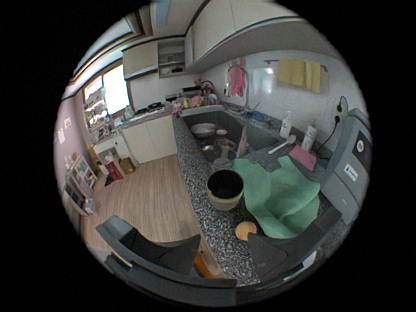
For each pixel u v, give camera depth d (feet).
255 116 2.328
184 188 3.991
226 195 0.797
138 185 3.935
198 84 5.463
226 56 2.188
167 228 2.493
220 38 1.243
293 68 0.935
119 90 3.656
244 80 2.482
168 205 3.276
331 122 0.757
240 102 3.051
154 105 4.427
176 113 3.118
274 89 1.730
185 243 0.192
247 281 0.178
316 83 0.688
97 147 3.106
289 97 1.467
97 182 3.423
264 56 1.463
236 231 0.481
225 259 0.373
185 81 5.387
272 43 0.862
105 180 3.768
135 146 4.484
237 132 2.917
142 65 3.020
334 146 0.778
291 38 0.423
